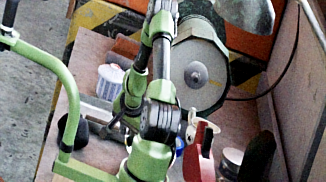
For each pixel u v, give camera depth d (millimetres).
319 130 2284
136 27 3383
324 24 2635
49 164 2303
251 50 3400
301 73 2861
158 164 1957
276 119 3053
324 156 2383
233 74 3431
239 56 3411
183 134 2742
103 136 2262
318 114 2543
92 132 2537
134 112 2284
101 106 2662
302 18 3035
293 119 2818
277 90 3148
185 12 2980
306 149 2579
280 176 2567
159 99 1963
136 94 2235
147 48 2179
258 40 3387
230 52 3407
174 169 2530
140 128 1976
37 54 1923
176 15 2100
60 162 1968
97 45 3086
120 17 3373
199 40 2675
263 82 3136
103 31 3391
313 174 2444
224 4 1994
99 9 3365
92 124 2521
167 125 1938
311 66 2756
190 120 2702
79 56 2951
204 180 2339
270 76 3324
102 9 3365
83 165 1994
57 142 2415
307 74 2781
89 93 2743
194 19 2885
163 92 1968
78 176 1970
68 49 3416
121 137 2537
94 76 2861
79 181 1973
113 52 2972
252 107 3125
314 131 2301
